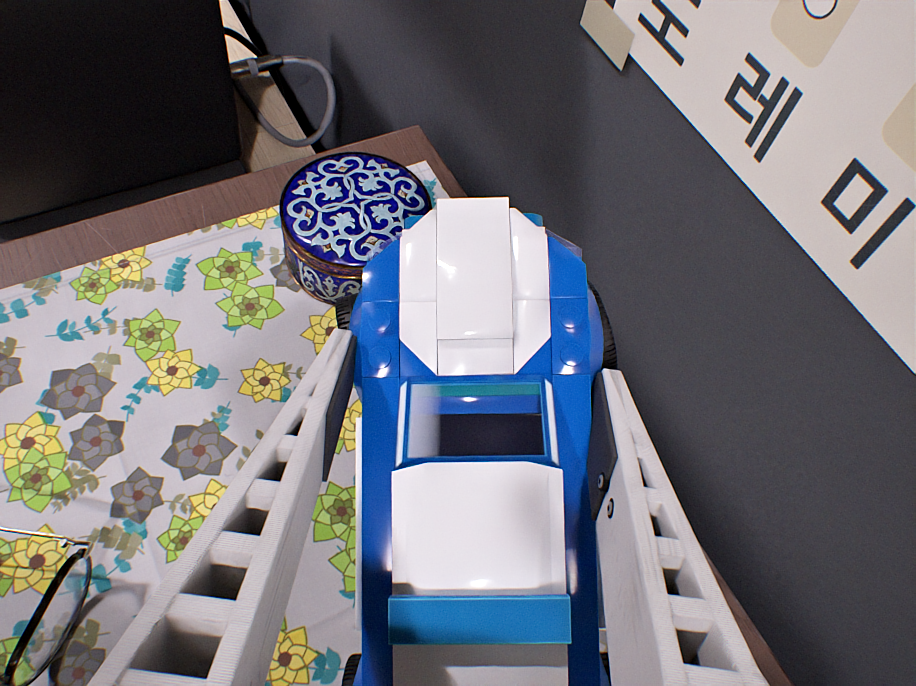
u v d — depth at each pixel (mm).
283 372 396
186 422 376
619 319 399
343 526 358
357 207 404
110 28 457
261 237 439
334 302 417
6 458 357
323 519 359
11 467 355
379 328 163
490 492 143
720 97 281
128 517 350
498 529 142
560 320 162
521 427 181
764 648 352
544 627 136
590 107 357
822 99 243
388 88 571
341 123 703
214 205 448
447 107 493
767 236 287
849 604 318
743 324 316
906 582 286
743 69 267
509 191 458
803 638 354
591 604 157
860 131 235
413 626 137
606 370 163
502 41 405
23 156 497
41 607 287
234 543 110
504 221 170
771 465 331
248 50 695
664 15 292
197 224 440
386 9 524
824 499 309
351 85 642
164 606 99
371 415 163
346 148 483
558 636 136
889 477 276
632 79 324
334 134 735
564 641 136
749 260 300
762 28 254
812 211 262
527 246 168
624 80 329
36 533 310
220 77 520
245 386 390
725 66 274
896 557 286
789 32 245
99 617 327
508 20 393
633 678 112
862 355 267
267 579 105
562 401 162
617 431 145
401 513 145
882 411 268
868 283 252
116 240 428
